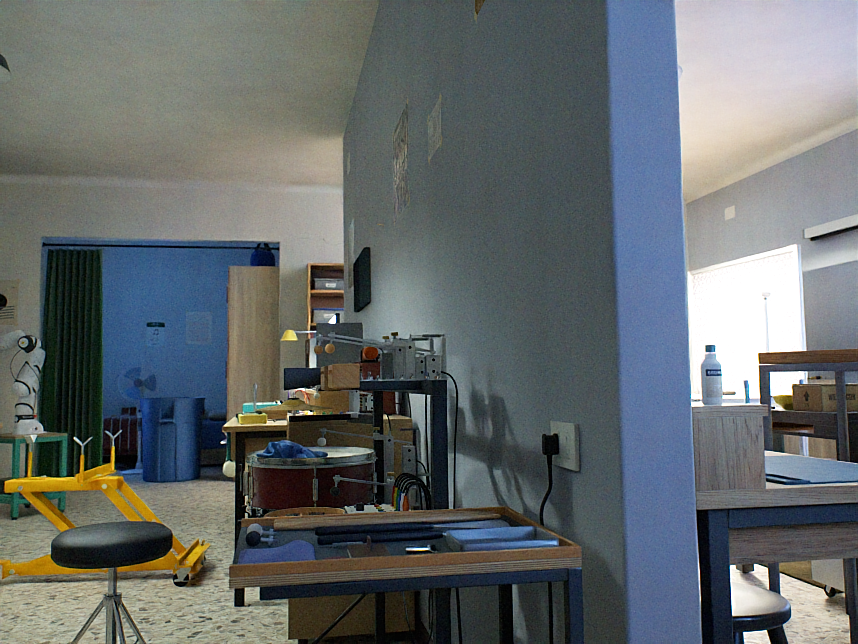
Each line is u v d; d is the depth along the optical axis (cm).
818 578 326.9
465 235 211.8
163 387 953.7
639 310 118.3
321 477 207.0
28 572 368.2
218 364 967.8
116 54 450.7
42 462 695.0
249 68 473.1
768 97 535.4
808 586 342.7
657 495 116.4
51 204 710.6
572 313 134.9
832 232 599.9
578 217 132.2
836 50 459.7
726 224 752.5
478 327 198.0
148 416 739.9
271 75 484.3
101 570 371.5
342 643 276.3
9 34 423.5
